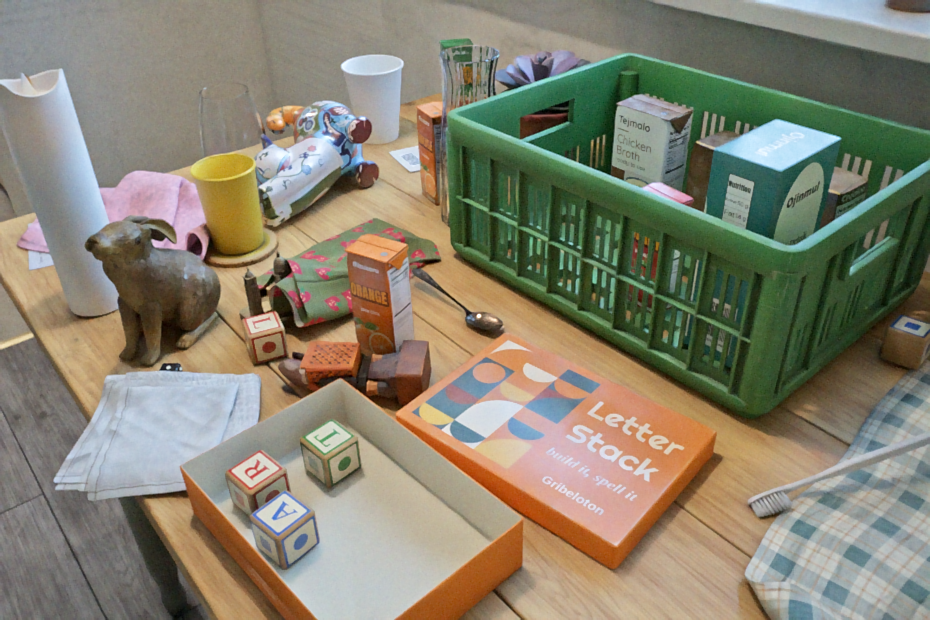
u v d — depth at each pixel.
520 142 0.762
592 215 0.728
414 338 0.794
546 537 0.586
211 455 0.604
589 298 0.775
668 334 0.713
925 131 0.758
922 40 0.781
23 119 0.718
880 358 0.748
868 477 0.624
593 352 0.767
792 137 0.661
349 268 0.712
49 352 0.794
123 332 0.815
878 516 0.593
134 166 1.939
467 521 0.597
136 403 0.701
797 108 0.841
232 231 0.905
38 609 1.410
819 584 0.546
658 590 0.546
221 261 0.914
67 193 0.764
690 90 0.932
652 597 0.542
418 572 0.560
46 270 0.922
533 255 0.815
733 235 0.610
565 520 0.573
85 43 1.756
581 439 0.636
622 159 0.932
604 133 1.010
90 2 1.728
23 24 1.666
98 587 1.444
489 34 1.335
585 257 0.751
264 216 0.976
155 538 1.277
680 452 0.621
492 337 0.792
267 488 0.590
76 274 0.809
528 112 0.902
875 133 0.789
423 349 0.715
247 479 0.590
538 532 0.590
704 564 0.563
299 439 0.663
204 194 0.881
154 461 0.644
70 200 0.769
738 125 1.025
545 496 0.587
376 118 1.174
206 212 0.898
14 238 0.988
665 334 0.788
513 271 0.847
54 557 1.502
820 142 0.651
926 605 0.531
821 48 0.904
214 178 0.926
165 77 1.896
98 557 1.500
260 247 0.938
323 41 1.776
